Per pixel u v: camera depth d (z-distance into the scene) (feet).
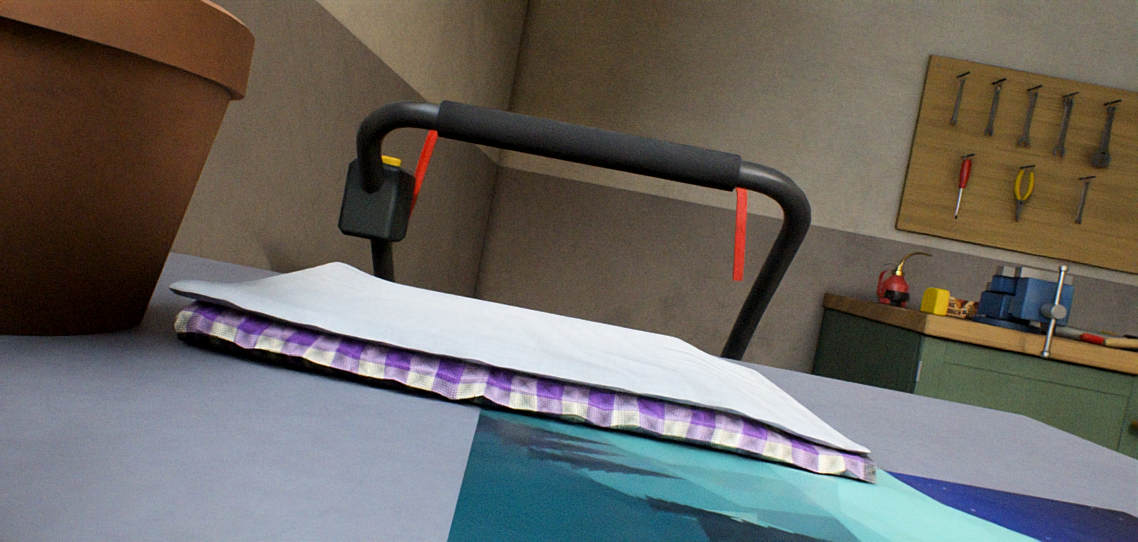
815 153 7.854
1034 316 5.325
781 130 7.856
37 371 0.533
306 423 0.531
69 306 0.640
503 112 1.816
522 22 7.710
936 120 7.752
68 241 0.620
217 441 0.462
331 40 2.715
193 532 0.340
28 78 0.566
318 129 2.752
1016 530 0.598
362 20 3.013
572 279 7.943
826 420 0.941
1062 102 7.717
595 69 7.884
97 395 0.505
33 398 0.476
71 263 0.629
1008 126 7.736
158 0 0.607
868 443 0.844
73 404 0.479
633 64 7.873
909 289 7.864
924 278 7.857
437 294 1.094
